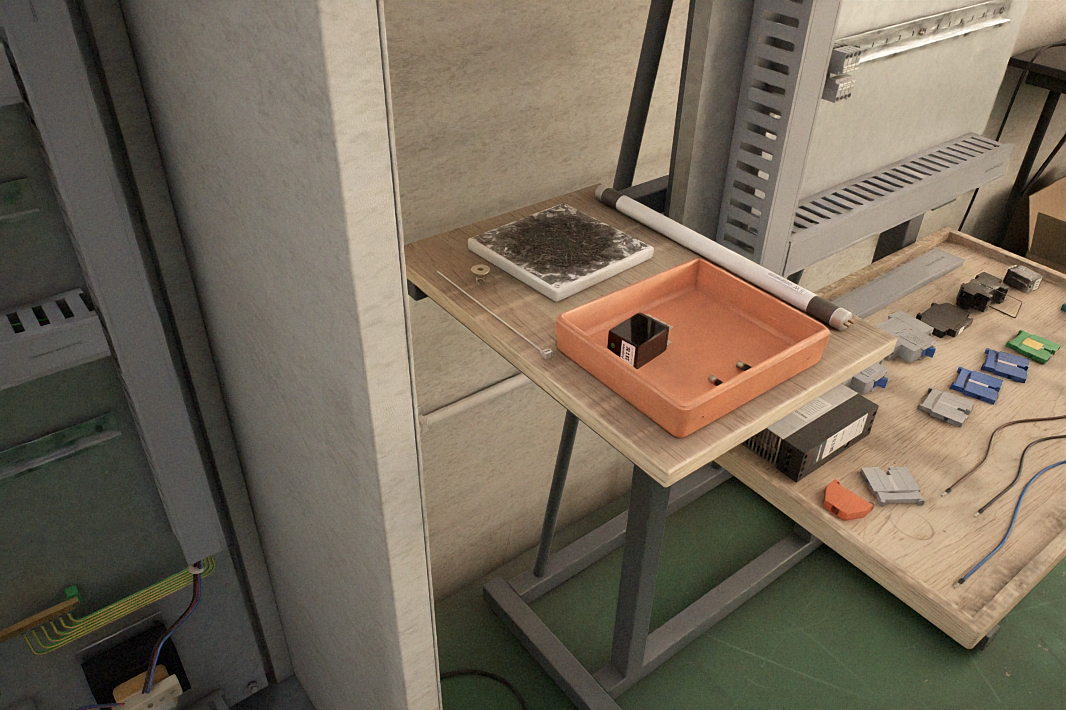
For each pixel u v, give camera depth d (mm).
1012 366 993
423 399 1256
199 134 669
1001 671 1451
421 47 972
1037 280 1138
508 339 625
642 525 1158
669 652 1426
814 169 931
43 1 608
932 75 993
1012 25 1057
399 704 680
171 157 770
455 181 1096
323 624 974
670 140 1322
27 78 624
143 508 944
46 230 741
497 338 628
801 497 798
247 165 598
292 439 779
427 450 1317
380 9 371
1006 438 895
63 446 847
